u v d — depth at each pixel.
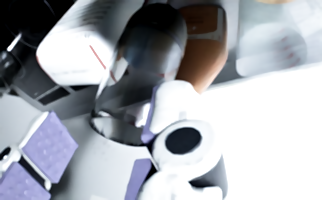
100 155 0.508
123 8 0.215
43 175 0.076
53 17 0.385
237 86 0.369
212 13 0.282
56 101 0.749
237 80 0.364
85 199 0.448
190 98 0.058
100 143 0.537
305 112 0.257
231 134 0.324
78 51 0.185
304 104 0.264
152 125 0.051
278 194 0.224
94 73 0.205
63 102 0.751
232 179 0.280
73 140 0.092
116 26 0.203
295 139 0.249
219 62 0.247
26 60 0.552
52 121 0.082
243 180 0.269
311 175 0.206
